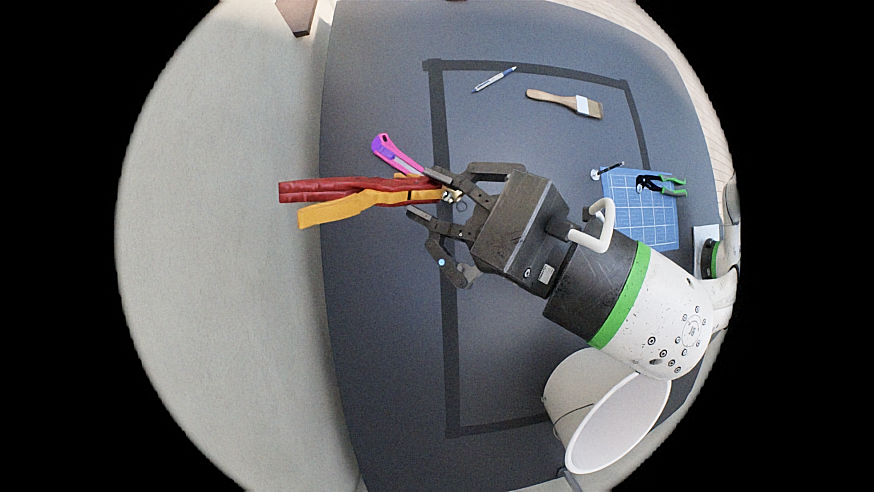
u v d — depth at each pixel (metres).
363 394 0.658
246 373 0.419
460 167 0.670
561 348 0.660
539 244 0.204
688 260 0.664
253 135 0.518
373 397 0.658
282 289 0.634
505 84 0.676
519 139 0.672
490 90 0.675
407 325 0.662
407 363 0.660
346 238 0.667
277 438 0.442
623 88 0.676
